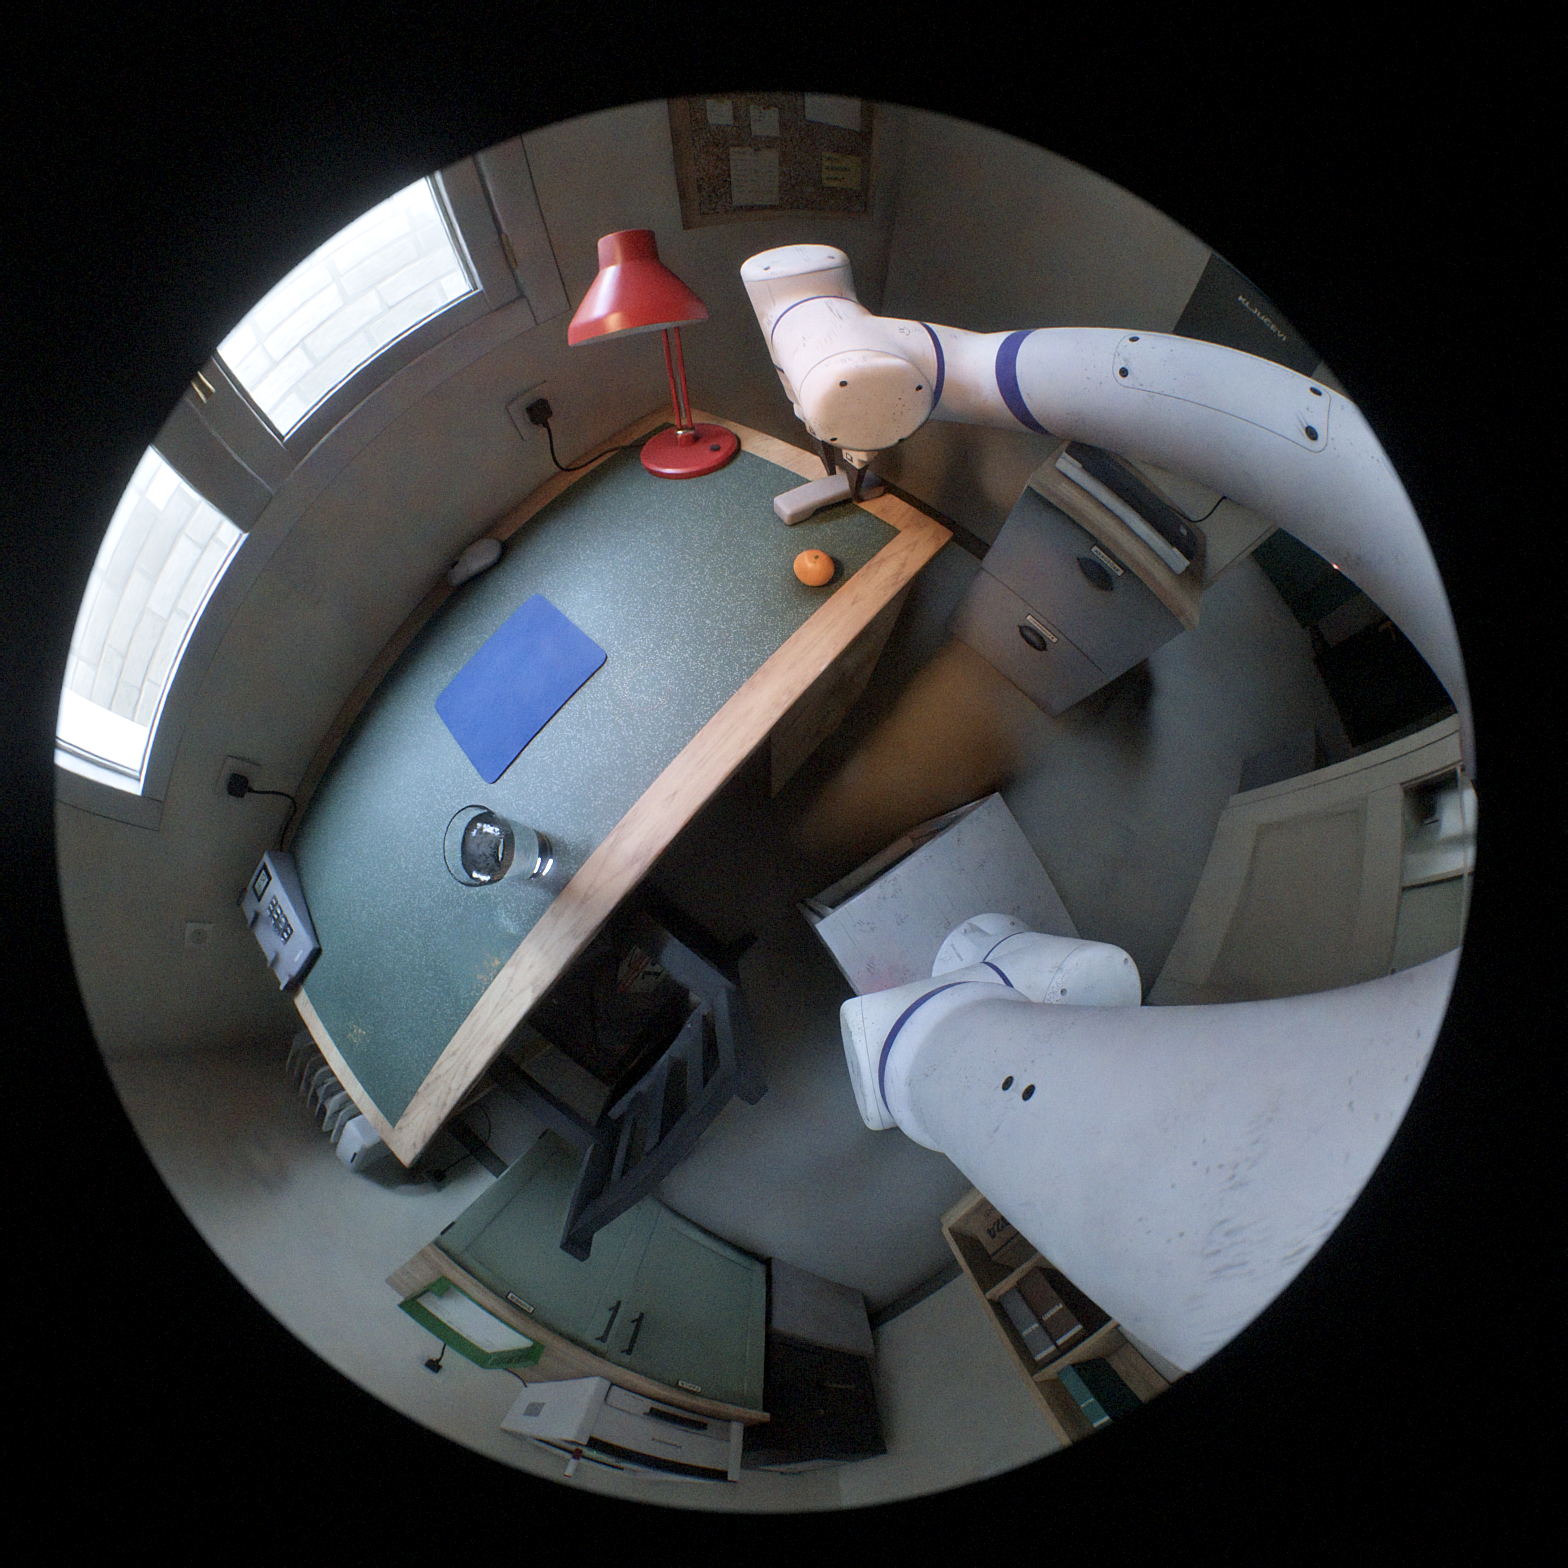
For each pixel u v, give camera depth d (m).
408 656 0.538
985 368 0.189
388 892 0.471
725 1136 1.071
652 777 0.493
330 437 0.214
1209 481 0.097
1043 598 0.875
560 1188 0.769
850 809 1.241
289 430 0.149
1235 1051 0.058
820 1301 0.794
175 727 0.193
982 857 0.651
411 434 0.325
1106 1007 0.161
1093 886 1.182
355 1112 0.568
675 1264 0.723
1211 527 0.578
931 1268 0.922
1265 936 0.693
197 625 0.176
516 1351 0.251
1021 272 0.336
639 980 0.669
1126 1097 0.086
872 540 0.551
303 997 0.435
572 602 0.541
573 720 0.508
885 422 0.238
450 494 0.466
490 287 0.199
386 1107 0.407
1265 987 0.597
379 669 0.538
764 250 0.370
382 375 0.207
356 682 0.537
